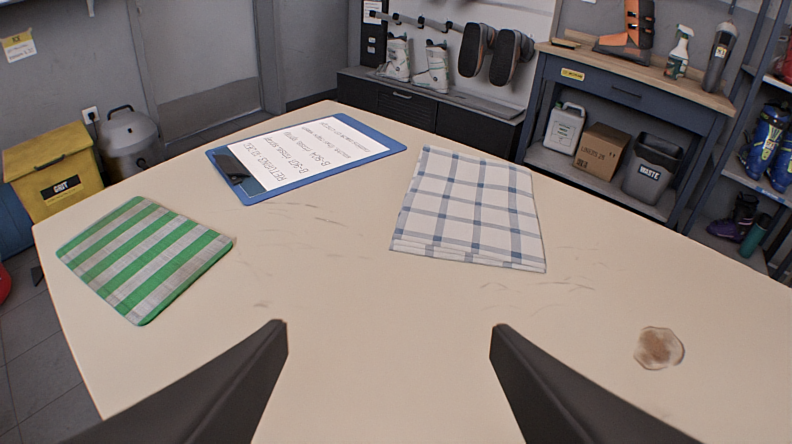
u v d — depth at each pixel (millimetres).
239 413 60
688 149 1609
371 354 333
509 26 1897
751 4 1141
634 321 371
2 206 1250
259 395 72
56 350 977
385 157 650
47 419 779
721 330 354
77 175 1363
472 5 1970
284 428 267
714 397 283
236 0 2201
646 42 1412
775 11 1078
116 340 308
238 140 684
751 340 338
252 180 558
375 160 637
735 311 378
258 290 385
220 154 593
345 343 341
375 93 2410
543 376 66
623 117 1841
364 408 288
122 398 261
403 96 2228
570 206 559
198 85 2287
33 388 843
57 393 855
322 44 2706
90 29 1405
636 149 1506
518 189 565
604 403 53
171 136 2285
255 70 2601
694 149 1582
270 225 478
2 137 1245
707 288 414
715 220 1565
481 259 443
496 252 448
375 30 2463
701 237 1546
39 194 1236
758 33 1152
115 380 274
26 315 1061
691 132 1614
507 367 83
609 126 1851
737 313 375
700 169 1283
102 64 1540
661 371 315
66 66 1388
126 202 492
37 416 776
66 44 1340
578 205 563
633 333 357
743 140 1433
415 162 641
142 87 1785
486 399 299
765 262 1544
